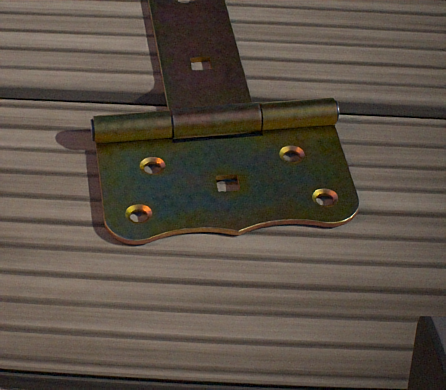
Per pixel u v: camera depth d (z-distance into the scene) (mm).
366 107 422
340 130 408
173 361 337
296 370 334
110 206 378
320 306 351
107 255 367
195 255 367
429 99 419
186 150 397
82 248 369
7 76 429
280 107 401
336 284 357
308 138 400
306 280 359
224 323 347
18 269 363
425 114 422
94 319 348
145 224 372
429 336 207
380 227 374
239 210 376
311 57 436
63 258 366
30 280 360
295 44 442
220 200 379
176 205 378
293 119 400
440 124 410
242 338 343
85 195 386
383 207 381
